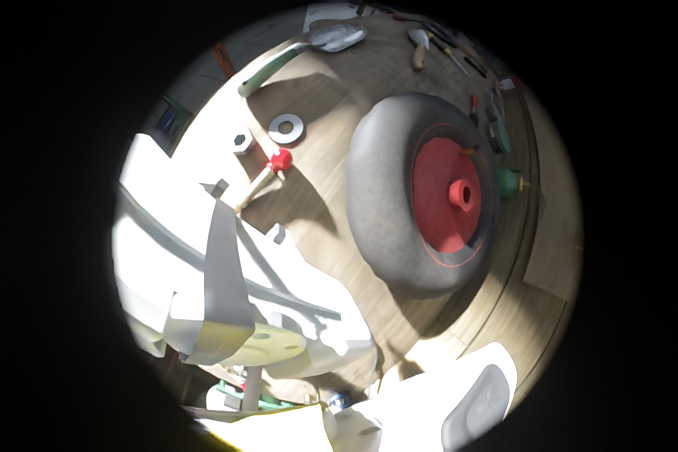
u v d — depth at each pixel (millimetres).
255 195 180
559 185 107
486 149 180
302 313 73
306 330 62
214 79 520
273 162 158
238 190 171
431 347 294
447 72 210
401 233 156
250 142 151
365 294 254
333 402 272
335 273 232
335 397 288
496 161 312
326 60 151
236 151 147
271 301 60
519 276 193
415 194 182
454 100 231
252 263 62
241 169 166
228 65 402
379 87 188
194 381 490
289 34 549
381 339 291
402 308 286
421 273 175
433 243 205
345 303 118
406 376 288
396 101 134
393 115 132
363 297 254
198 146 134
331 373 279
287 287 73
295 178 191
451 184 188
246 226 73
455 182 182
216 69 470
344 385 304
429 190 192
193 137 125
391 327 290
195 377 536
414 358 310
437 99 140
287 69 141
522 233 219
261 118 157
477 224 232
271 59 103
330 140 192
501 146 253
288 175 187
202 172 147
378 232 156
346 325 96
